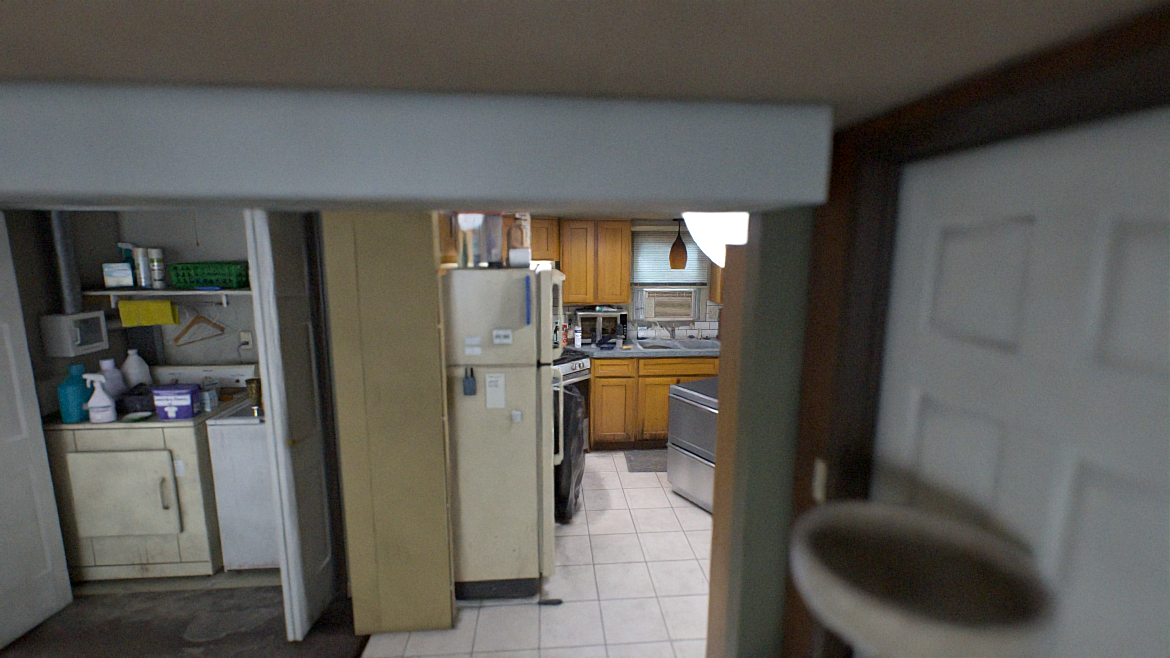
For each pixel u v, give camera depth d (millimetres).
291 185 1020
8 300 2363
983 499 998
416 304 2236
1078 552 816
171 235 3283
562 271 4619
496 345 2492
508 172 1050
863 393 1295
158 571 2825
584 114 1044
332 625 2528
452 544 2554
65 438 2664
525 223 2725
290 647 2390
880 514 975
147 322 2973
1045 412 864
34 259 2712
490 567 2680
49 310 2792
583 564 3018
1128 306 743
